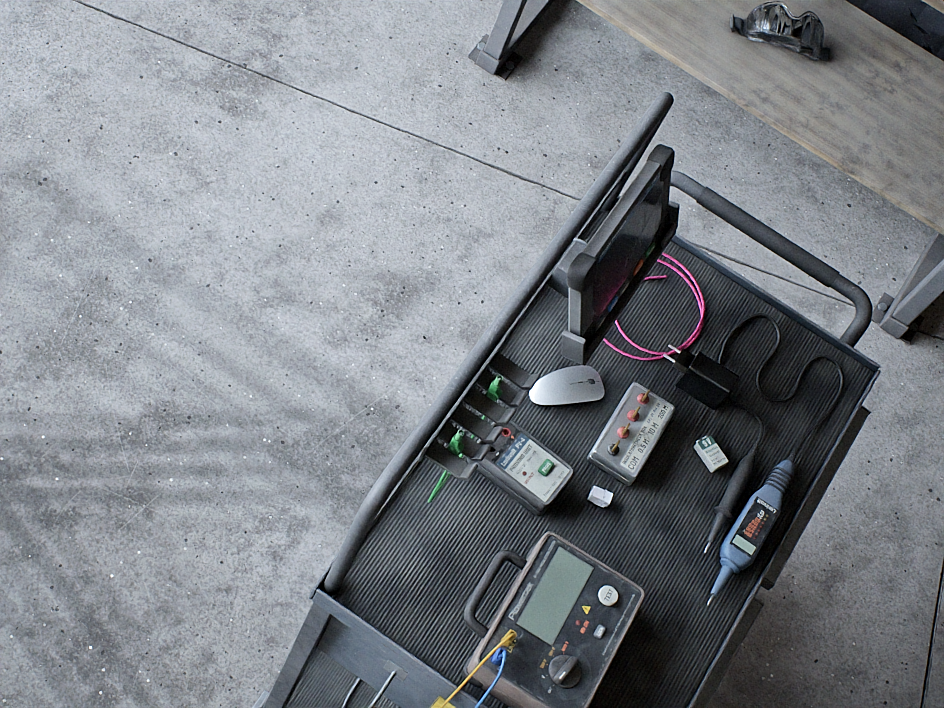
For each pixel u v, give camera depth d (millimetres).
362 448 3235
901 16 3567
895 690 3245
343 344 3327
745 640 3225
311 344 3312
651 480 2374
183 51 3559
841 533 3373
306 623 2316
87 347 3209
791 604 3279
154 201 3382
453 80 3675
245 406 3222
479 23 3760
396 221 3482
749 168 3736
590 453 2350
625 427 2354
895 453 3483
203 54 3566
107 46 3524
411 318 3386
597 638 2180
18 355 3172
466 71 3693
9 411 3119
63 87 3456
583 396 2387
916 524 3418
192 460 3151
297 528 3134
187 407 3196
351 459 3219
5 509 3035
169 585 3035
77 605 2985
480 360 2037
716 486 2392
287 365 3280
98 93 3468
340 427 3245
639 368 2453
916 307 3504
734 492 2370
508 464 2291
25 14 3516
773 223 3682
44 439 3109
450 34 3729
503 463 2290
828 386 2507
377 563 2232
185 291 3306
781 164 3760
